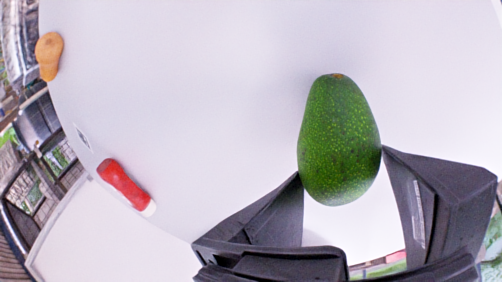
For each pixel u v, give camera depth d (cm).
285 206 8.5
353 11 6.6
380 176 13.4
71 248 30.5
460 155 8.1
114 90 15.3
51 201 60.7
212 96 12.9
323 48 8.6
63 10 8.2
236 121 13.8
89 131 25.0
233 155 16.5
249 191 19.9
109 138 23.0
